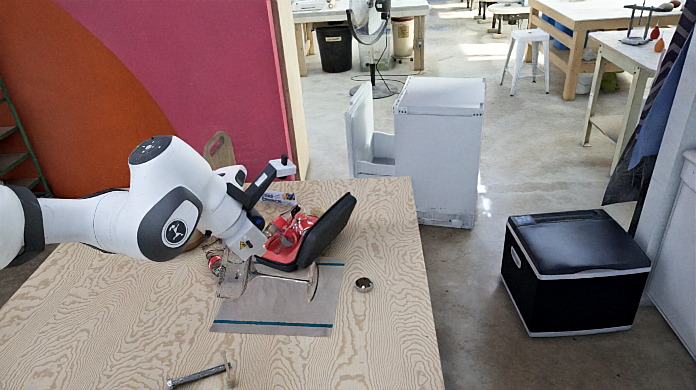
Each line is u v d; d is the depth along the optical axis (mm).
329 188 1845
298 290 1354
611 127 3714
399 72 6156
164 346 1209
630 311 2228
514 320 2407
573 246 2187
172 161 675
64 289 1429
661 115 2086
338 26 6445
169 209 662
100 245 707
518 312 2414
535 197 3379
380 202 1732
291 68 3413
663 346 2210
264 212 1727
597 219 2367
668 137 2056
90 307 1353
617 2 5086
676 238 2109
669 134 2048
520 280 2352
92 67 3108
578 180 3539
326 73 6337
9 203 509
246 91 3153
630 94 3232
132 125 3306
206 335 1231
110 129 3327
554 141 4127
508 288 2545
